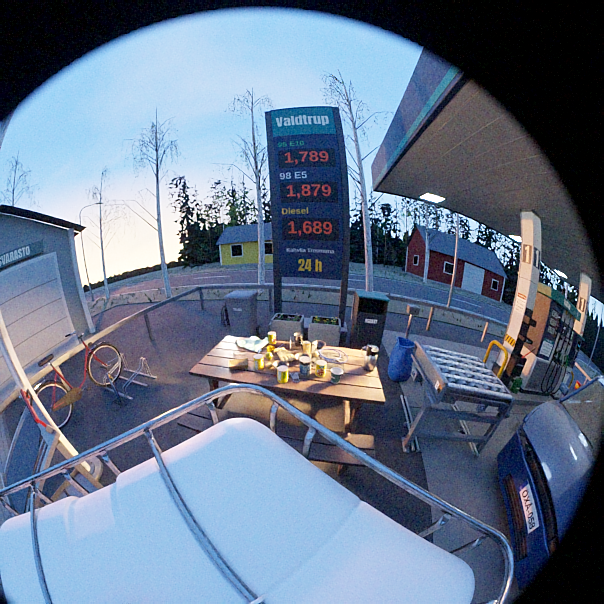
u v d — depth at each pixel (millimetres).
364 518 299
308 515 321
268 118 1866
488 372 1181
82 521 251
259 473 417
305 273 3314
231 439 507
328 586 185
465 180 980
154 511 319
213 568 228
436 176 1322
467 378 1138
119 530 263
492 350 2988
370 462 379
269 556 252
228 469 428
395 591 135
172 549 251
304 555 248
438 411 1264
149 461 455
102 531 247
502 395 859
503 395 854
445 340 3514
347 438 1287
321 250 3021
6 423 1532
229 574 213
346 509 324
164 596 158
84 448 1594
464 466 1132
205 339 3925
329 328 3077
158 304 4114
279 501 355
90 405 2234
